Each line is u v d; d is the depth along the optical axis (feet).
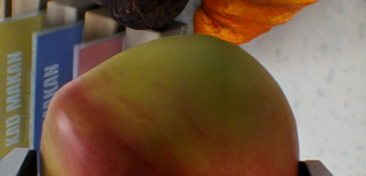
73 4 1.379
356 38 1.156
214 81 0.653
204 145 0.627
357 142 1.201
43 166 0.682
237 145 0.635
